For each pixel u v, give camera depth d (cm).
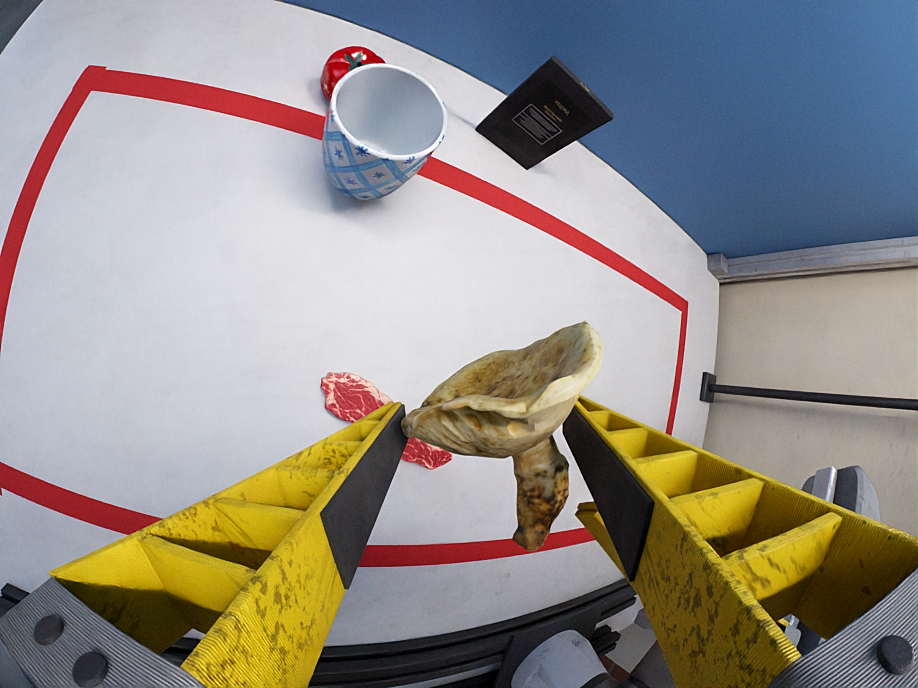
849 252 35.8
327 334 27.0
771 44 16.0
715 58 20.9
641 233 47.9
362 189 23.6
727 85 23.3
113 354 18.3
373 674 23.8
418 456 29.8
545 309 37.9
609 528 5.8
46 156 13.1
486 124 32.1
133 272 19.0
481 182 33.9
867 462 31.2
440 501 31.9
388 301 29.5
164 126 19.0
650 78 26.9
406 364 30.3
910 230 23.1
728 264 59.4
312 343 26.4
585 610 37.3
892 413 28.7
